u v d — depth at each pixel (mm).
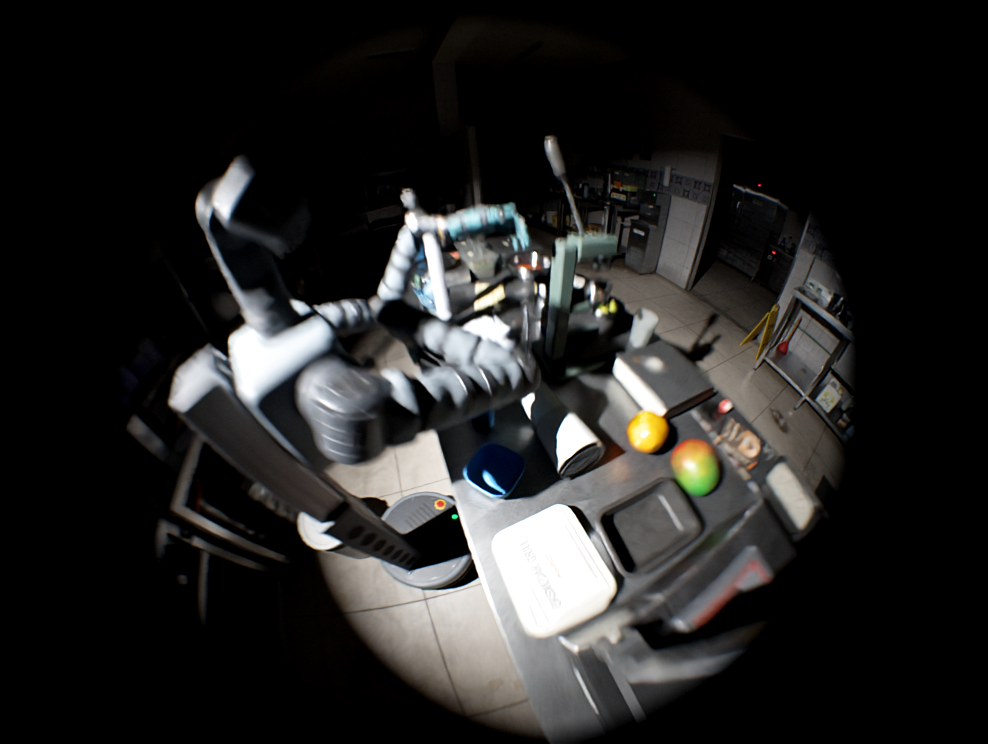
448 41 1366
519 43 1750
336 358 311
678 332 2261
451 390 330
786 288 1562
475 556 404
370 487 1403
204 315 1088
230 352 1076
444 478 1433
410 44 1576
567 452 445
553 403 531
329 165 3600
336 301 3283
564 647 252
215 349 276
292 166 3150
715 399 589
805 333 1458
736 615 192
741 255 3272
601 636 204
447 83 2121
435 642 824
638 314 2510
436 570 903
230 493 813
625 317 893
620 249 3517
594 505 449
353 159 3702
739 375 1778
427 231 512
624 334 819
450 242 2763
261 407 247
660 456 501
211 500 797
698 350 2051
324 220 4213
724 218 3289
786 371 1487
